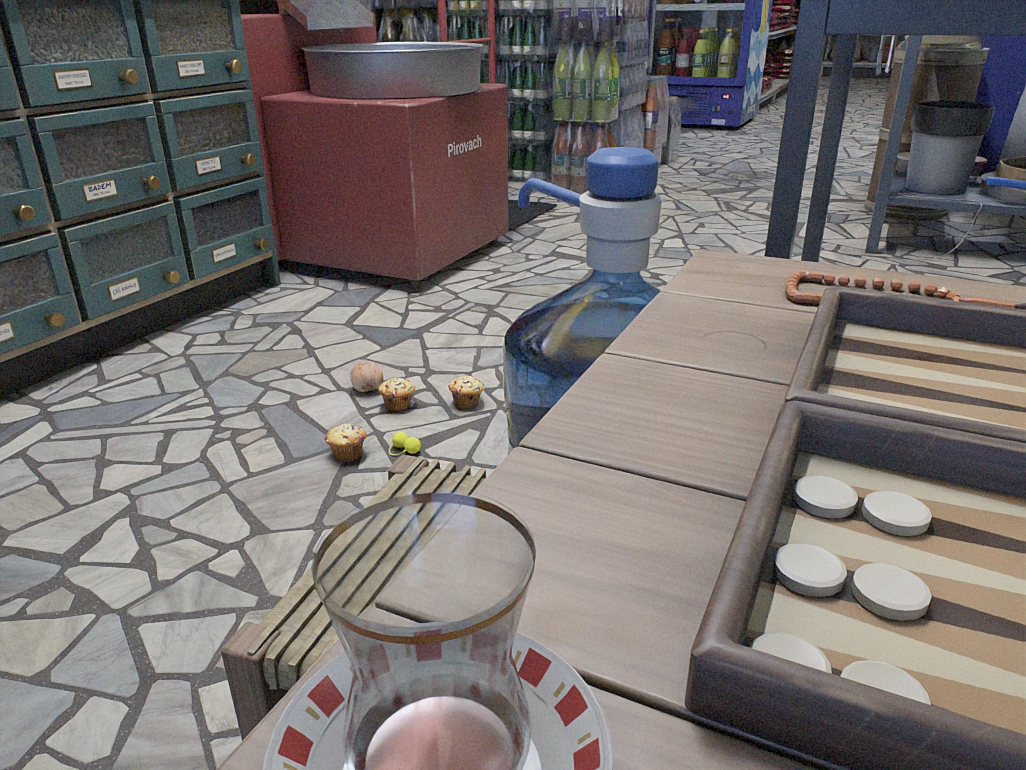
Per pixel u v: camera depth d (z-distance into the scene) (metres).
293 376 1.676
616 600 0.316
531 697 0.260
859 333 0.548
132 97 1.689
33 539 1.170
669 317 0.597
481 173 2.306
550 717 0.252
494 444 1.406
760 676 0.245
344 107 1.988
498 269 2.334
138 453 1.392
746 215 2.881
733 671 0.248
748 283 0.667
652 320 0.592
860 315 0.561
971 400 0.455
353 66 1.972
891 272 0.689
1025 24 0.813
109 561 1.121
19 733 0.856
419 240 2.067
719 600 0.272
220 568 1.104
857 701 0.234
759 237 2.612
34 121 1.493
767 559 0.328
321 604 0.610
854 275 0.683
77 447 1.414
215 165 1.903
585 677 0.282
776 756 0.250
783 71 6.465
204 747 0.838
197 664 0.943
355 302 2.086
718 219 2.833
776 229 1.009
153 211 1.770
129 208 1.734
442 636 0.177
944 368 0.495
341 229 2.154
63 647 0.971
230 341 1.853
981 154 3.389
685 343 0.552
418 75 1.988
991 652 0.280
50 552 1.143
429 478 0.773
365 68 1.968
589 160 0.838
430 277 2.273
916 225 2.729
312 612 0.599
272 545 1.150
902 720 0.229
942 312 0.536
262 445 1.412
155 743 0.843
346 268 2.204
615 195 0.827
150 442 1.427
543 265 2.361
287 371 1.699
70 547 1.153
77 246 1.618
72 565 1.115
